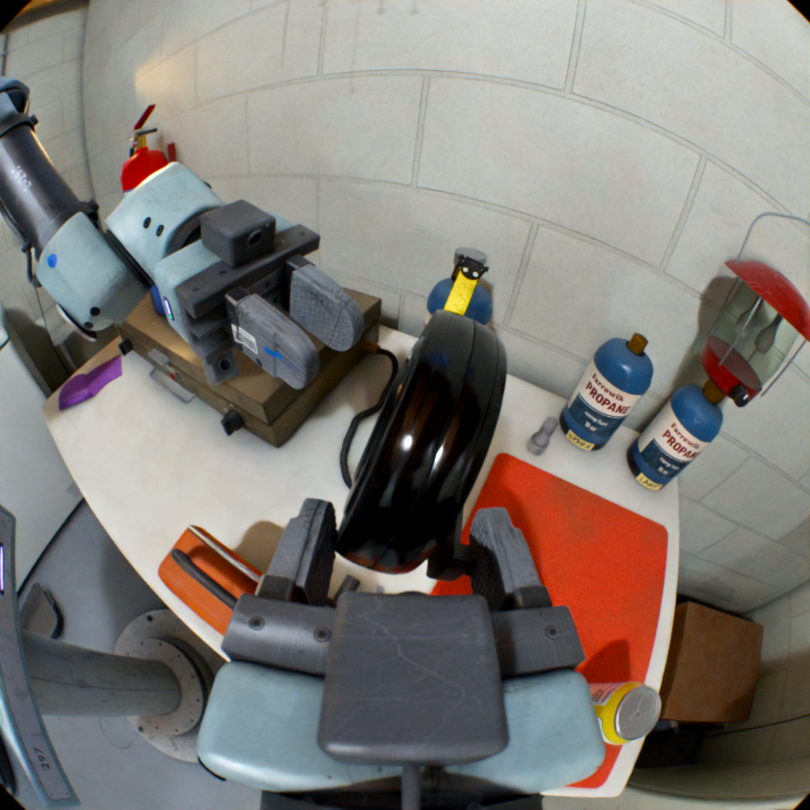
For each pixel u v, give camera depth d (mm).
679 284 363
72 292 139
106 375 496
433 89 335
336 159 476
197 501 372
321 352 439
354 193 513
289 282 187
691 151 231
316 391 469
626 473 468
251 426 424
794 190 153
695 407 345
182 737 476
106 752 311
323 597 115
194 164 585
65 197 116
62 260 124
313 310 188
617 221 360
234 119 466
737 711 336
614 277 416
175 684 533
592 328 488
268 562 338
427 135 394
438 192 455
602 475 462
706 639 554
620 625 302
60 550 776
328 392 504
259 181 564
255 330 157
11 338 520
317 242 191
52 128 425
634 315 435
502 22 218
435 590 336
